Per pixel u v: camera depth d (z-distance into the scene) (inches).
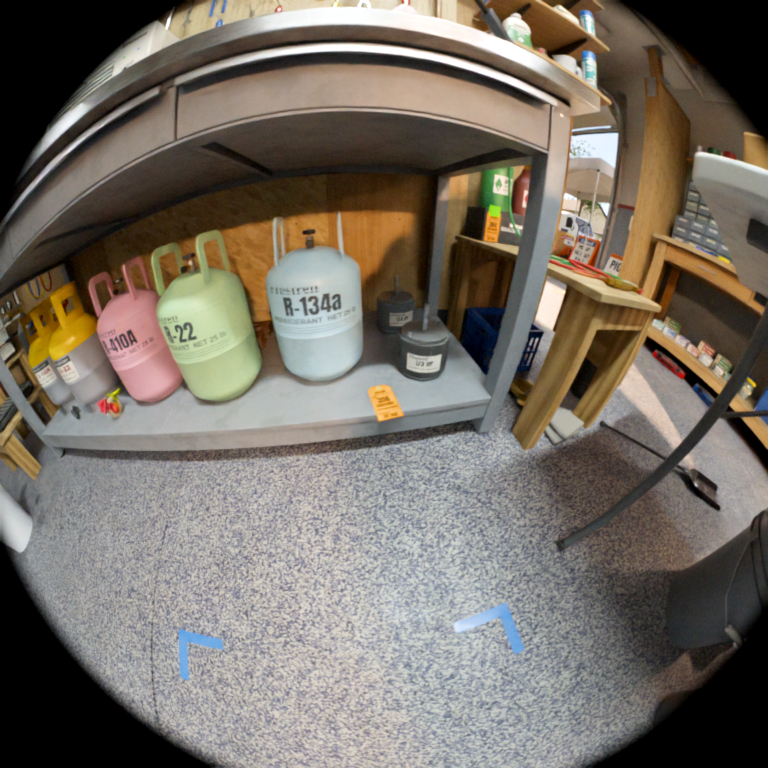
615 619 9.52
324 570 15.66
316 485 22.17
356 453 25.70
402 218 33.51
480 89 7.76
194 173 13.04
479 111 8.79
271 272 18.49
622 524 17.13
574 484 22.17
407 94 7.80
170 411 19.69
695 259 29.90
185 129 5.57
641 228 41.12
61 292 9.17
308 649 10.06
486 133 10.05
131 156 4.76
